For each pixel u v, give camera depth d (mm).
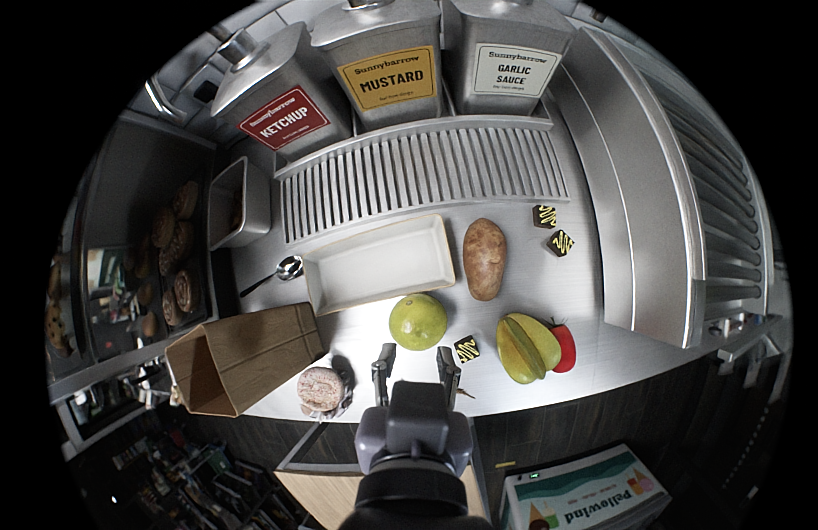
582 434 1356
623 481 913
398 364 322
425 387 85
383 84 126
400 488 58
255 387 181
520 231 253
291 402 373
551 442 1399
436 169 238
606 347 276
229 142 233
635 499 719
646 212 121
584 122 138
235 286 323
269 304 323
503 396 318
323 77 114
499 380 312
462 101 170
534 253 258
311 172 244
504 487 1412
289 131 163
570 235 242
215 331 142
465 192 235
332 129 190
